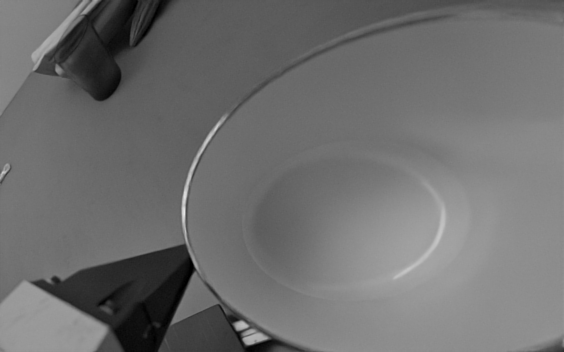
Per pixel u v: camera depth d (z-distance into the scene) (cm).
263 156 11.3
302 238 12.6
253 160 11.2
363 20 21.2
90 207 38.3
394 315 8.0
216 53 30.4
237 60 28.2
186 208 9.0
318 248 12.2
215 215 11.0
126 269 8.9
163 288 8.1
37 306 7.4
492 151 7.0
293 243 12.9
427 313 7.2
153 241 29.1
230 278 9.6
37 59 46.5
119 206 34.3
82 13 37.3
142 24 39.5
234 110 7.8
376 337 6.8
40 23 64.4
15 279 47.2
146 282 8.0
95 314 6.7
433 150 9.0
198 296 24.0
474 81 5.9
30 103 66.2
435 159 9.3
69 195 42.9
